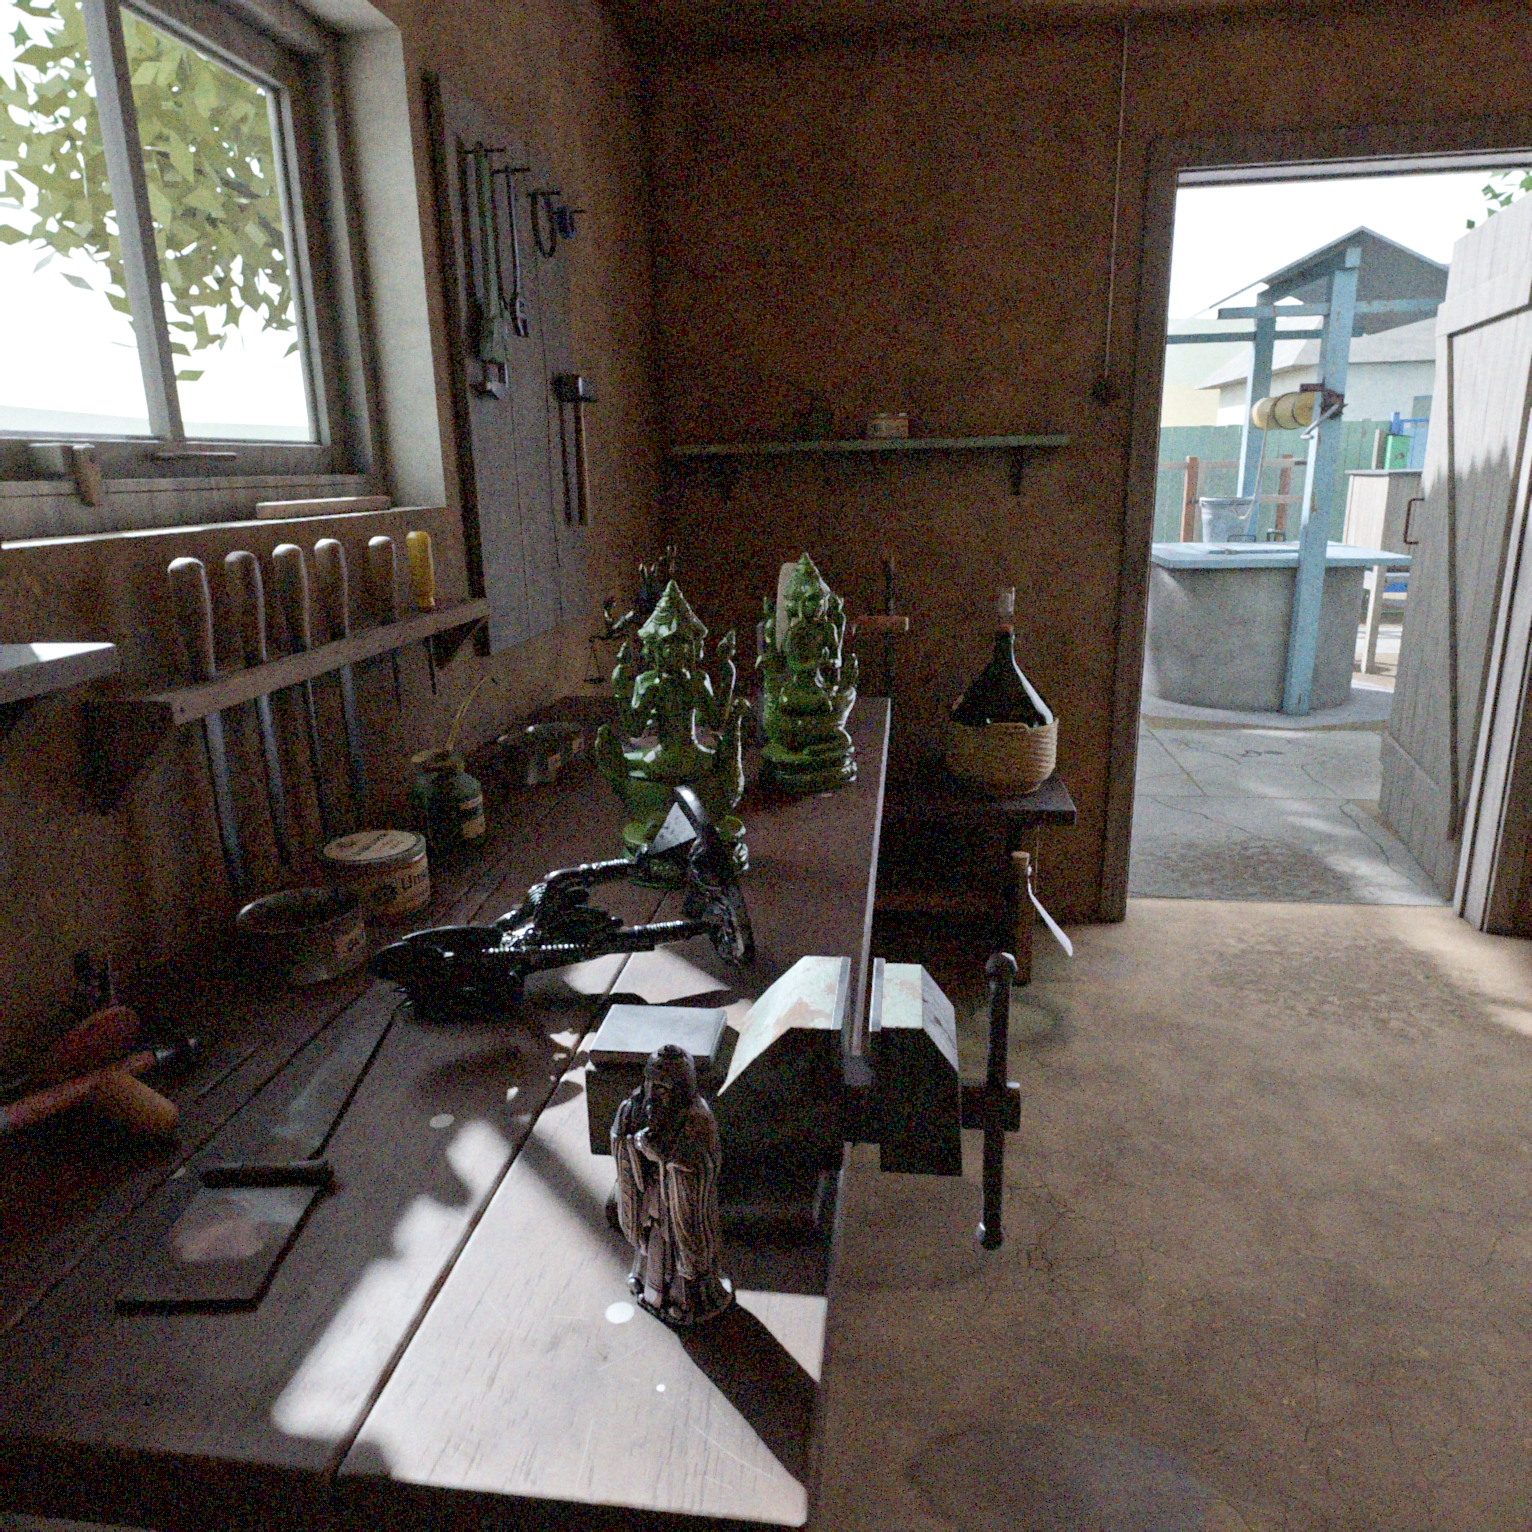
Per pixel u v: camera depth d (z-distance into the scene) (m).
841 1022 0.595
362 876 1.010
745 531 2.907
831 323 2.740
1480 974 2.679
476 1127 0.701
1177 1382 1.521
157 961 0.979
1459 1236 1.789
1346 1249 1.766
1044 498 2.781
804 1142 0.622
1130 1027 2.470
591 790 1.432
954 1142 0.602
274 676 1.018
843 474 2.833
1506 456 2.824
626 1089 0.629
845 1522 1.331
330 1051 0.798
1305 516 5.140
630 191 2.559
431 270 1.515
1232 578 5.347
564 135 2.072
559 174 1.983
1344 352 4.901
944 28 2.495
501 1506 0.450
